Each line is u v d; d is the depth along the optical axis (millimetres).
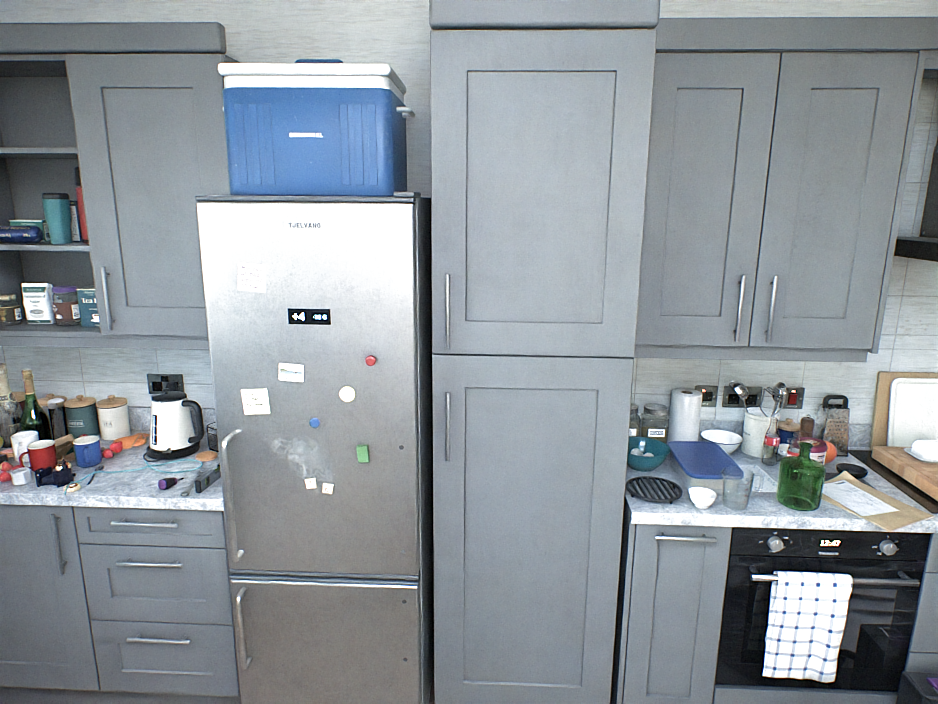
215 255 1739
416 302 1771
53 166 2366
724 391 2458
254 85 1789
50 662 2215
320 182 1839
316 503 1899
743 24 1863
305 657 2028
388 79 1790
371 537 1917
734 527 1965
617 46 1665
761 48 1876
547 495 1978
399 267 1722
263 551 1946
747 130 1941
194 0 2239
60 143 2345
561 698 2139
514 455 1952
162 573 2110
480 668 2136
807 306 2063
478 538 2024
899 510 1967
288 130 1808
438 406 1920
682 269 2055
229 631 2141
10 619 2181
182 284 2146
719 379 2457
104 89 2011
